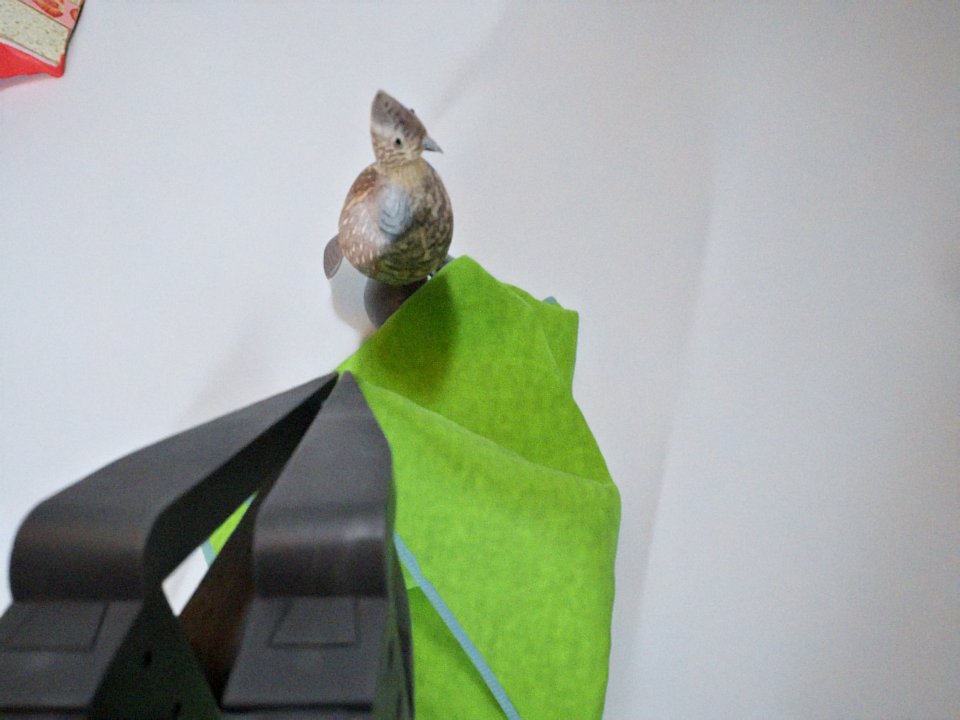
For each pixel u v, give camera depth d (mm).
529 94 288
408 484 165
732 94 272
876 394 217
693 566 205
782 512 207
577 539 188
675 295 241
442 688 200
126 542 70
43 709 61
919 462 207
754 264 241
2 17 319
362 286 261
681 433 221
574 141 274
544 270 253
